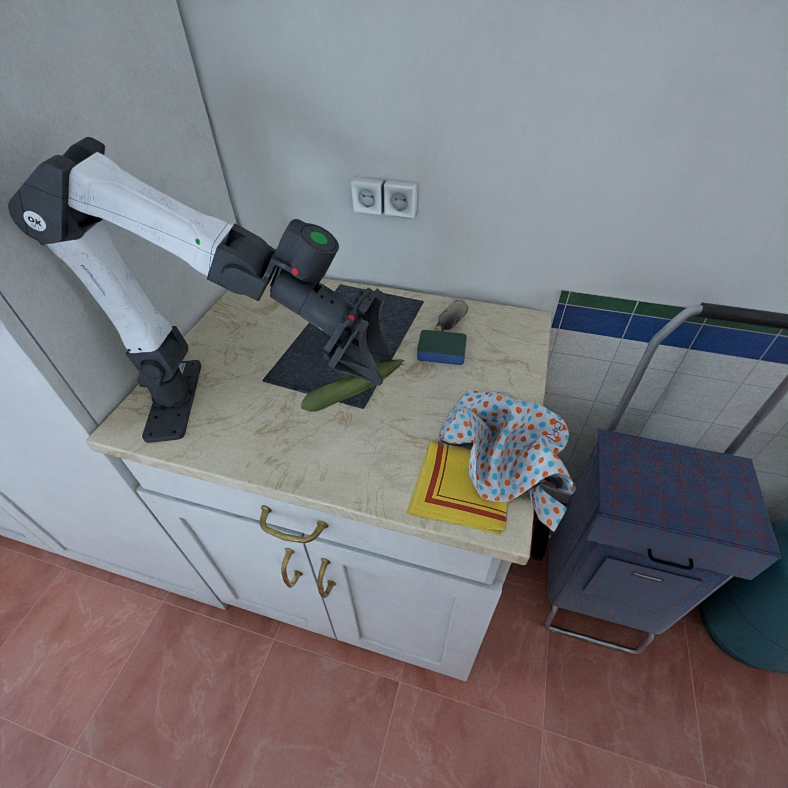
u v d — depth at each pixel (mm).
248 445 796
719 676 1315
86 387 799
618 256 930
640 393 1148
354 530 789
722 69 691
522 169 869
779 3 628
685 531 915
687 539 917
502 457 706
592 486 1066
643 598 1133
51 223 578
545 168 856
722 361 1023
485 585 807
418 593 925
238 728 1256
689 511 946
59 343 734
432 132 869
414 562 809
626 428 1241
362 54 813
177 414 837
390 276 1121
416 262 1073
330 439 802
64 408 779
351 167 960
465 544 673
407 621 1064
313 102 892
